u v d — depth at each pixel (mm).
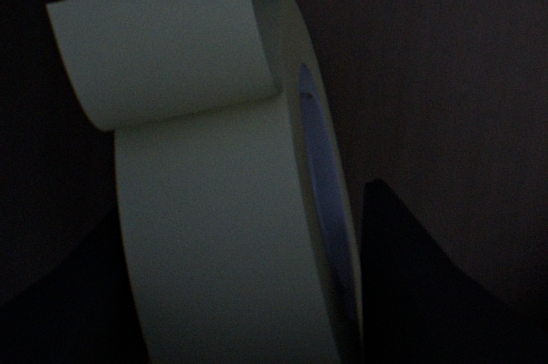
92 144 140
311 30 139
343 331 99
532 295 150
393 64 141
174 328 88
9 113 138
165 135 91
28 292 82
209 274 87
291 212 88
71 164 141
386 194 113
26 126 139
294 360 90
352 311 116
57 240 143
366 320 112
